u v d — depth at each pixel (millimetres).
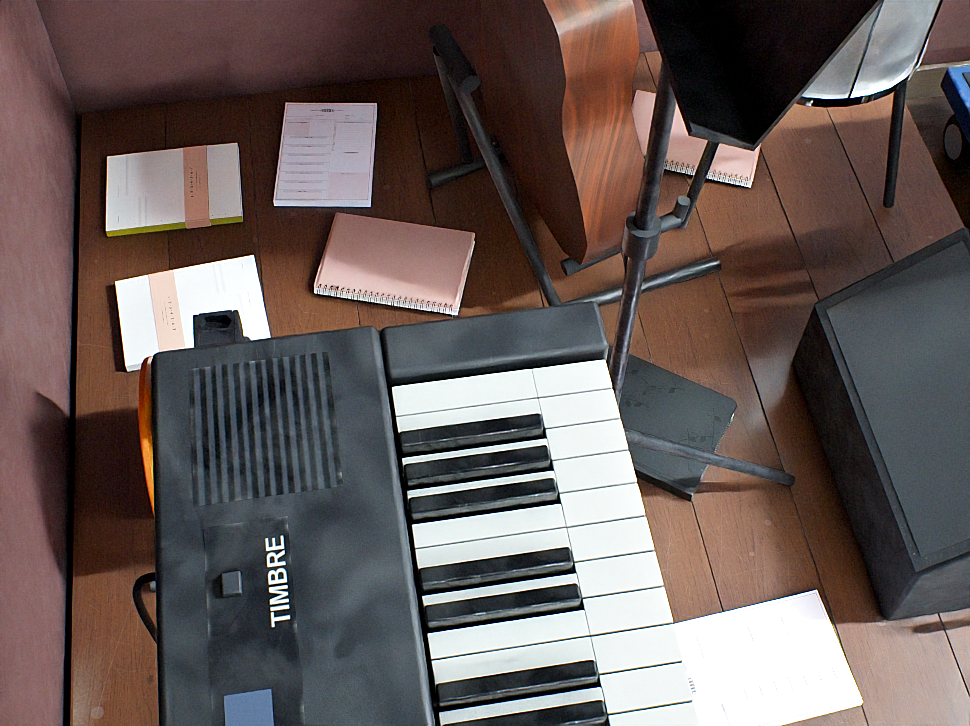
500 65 1695
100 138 2001
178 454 774
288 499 758
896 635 1555
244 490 760
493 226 1910
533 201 1837
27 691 1364
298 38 1986
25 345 1543
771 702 1494
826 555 1614
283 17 1947
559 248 1888
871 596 1583
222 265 1843
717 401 1718
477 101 2057
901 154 2004
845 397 1596
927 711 1502
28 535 1448
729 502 1655
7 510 1379
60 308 1755
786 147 2009
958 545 1433
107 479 1661
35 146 1729
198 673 697
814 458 1693
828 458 1683
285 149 1977
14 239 1556
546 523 765
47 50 1883
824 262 1880
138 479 1662
